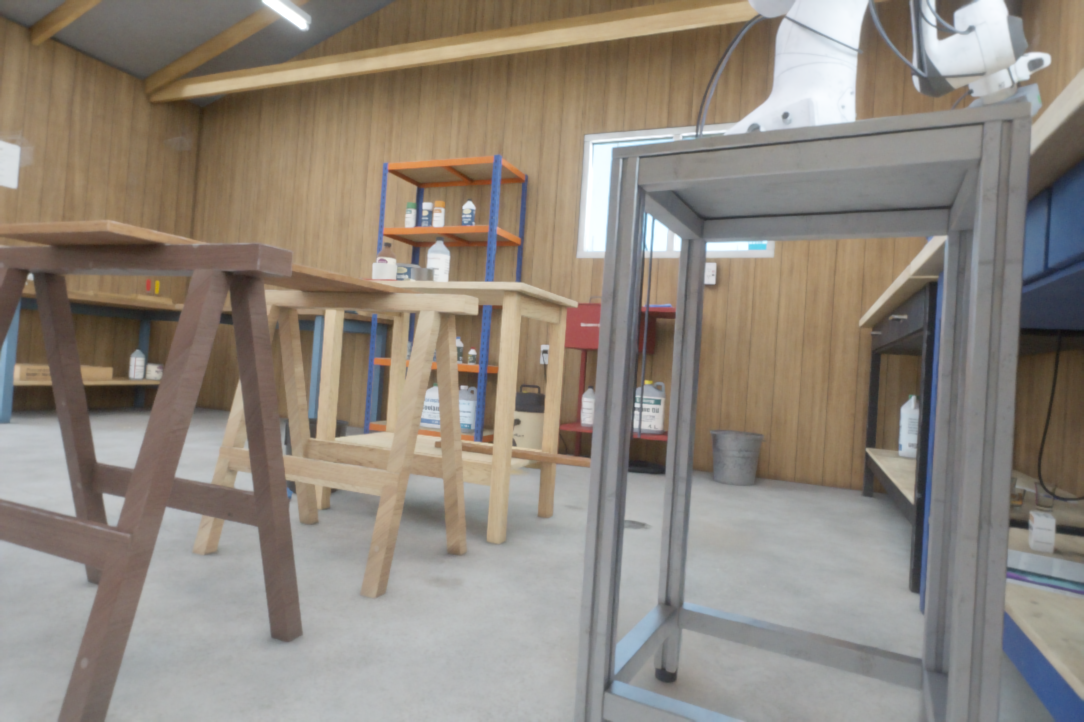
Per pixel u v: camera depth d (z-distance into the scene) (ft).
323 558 5.496
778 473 11.459
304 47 16.237
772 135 2.460
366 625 4.211
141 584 2.996
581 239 13.160
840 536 7.554
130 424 12.949
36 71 13.831
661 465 11.571
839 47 2.825
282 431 13.455
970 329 2.197
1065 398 7.621
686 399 3.728
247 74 14.883
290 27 15.435
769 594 5.352
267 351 3.616
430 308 5.276
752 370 11.705
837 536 7.544
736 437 10.565
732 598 5.195
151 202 16.389
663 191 3.065
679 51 12.479
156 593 4.501
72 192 14.637
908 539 7.635
